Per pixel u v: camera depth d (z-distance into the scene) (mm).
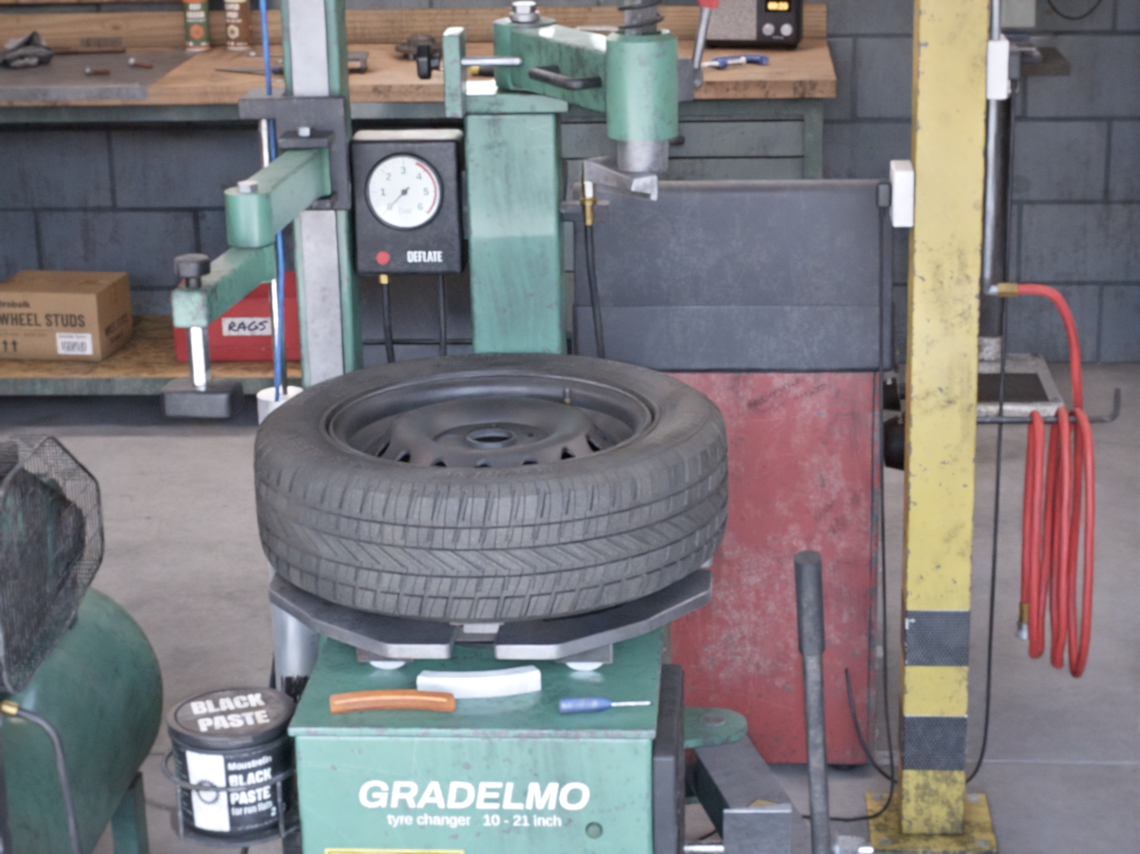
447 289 3835
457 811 2812
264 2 3203
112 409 6147
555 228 3296
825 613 3883
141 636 3577
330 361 3354
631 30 2947
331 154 3239
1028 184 6226
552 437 2945
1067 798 3877
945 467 3561
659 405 3026
